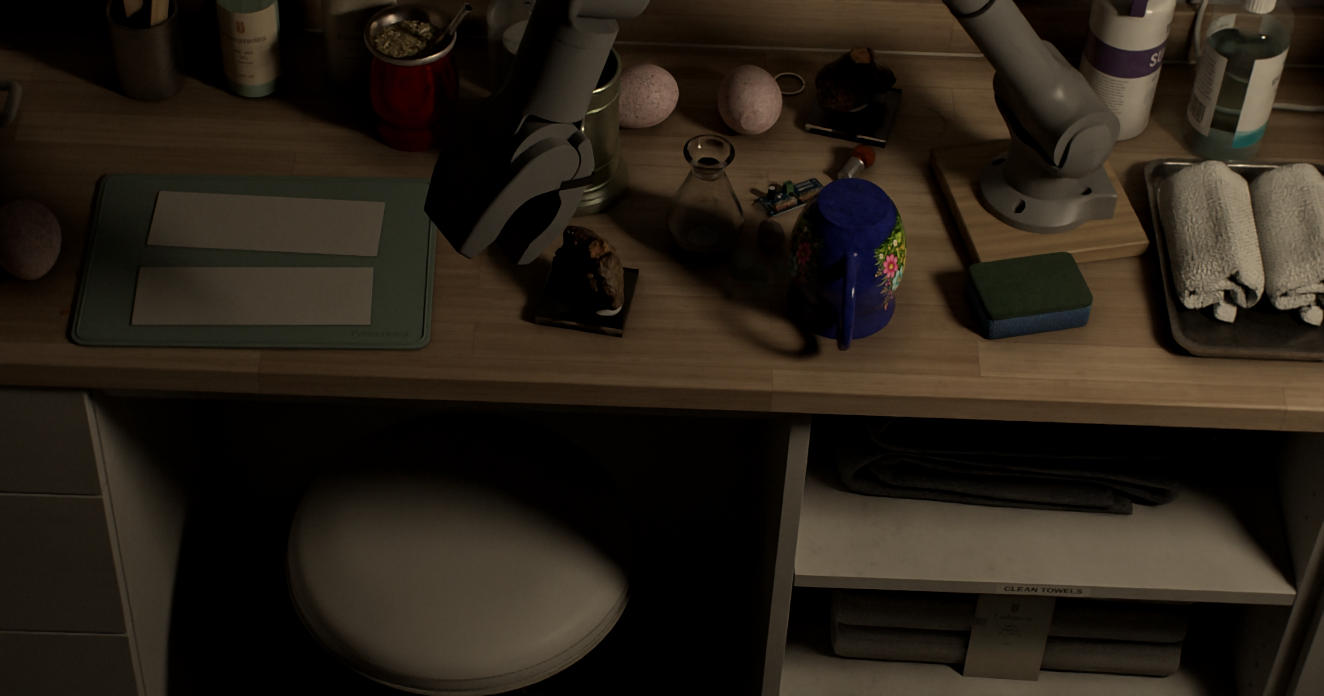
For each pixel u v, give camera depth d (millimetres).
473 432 2587
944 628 2529
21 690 2467
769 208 2282
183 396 2222
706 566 3014
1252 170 2324
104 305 2170
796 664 2580
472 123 1952
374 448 2574
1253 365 2172
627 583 2504
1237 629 2579
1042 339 2185
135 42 2308
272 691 2975
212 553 2872
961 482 2407
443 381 2133
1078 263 2253
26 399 2169
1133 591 2363
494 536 2488
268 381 2136
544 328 2174
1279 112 2406
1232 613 2601
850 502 2418
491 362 2143
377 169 2307
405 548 2475
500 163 1922
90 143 2317
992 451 2367
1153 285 2237
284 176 2292
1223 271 2170
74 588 2353
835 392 2135
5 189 2271
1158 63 2318
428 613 2424
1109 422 2155
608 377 2136
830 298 2136
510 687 2430
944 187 2301
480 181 1928
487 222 1928
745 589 2846
